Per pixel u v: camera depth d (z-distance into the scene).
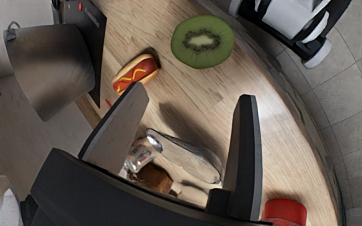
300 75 0.638
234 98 0.149
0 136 0.345
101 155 0.062
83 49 0.310
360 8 0.212
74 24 0.313
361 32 0.269
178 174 0.355
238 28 0.455
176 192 0.453
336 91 0.508
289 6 0.189
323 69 0.522
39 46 0.220
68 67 0.287
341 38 0.373
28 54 0.201
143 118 0.316
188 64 0.115
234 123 0.069
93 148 0.057
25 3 0.292
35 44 0.212
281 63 0.689
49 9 0.395
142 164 0.282
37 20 0.390
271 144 0.142
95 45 0.288
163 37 0.167
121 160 0.080
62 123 0.517
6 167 0.319
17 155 0.363
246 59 0.118
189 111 0.208
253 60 0.118
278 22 0.250
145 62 0.175
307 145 0.110
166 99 0.228
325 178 0.111
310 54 0.434
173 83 0.199
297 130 0.113
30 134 0.424
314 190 0.119
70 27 0.290
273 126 0.131
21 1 0.272
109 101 0.411
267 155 0.152
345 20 0.311
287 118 0.116
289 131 0.120
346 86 0.451
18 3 0.268
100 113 0.561
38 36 0.219
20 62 0.189
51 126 0.486
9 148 0.353
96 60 0.323
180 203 0.057
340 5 0.245
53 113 0.315
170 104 0.228
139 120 0.094
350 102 0.458
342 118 0.526
